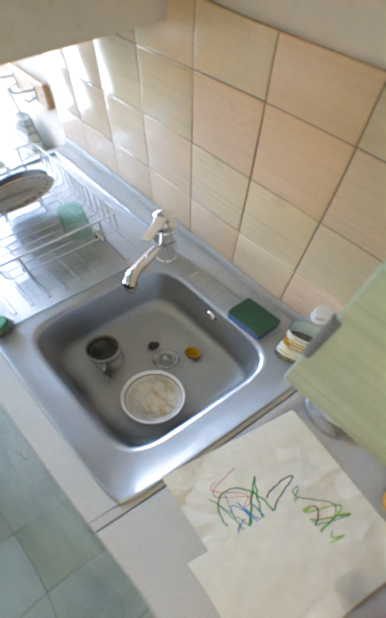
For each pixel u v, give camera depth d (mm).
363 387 164
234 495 644
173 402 875
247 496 643
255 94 515
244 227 754
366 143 439
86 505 637
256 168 617
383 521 614
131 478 661
